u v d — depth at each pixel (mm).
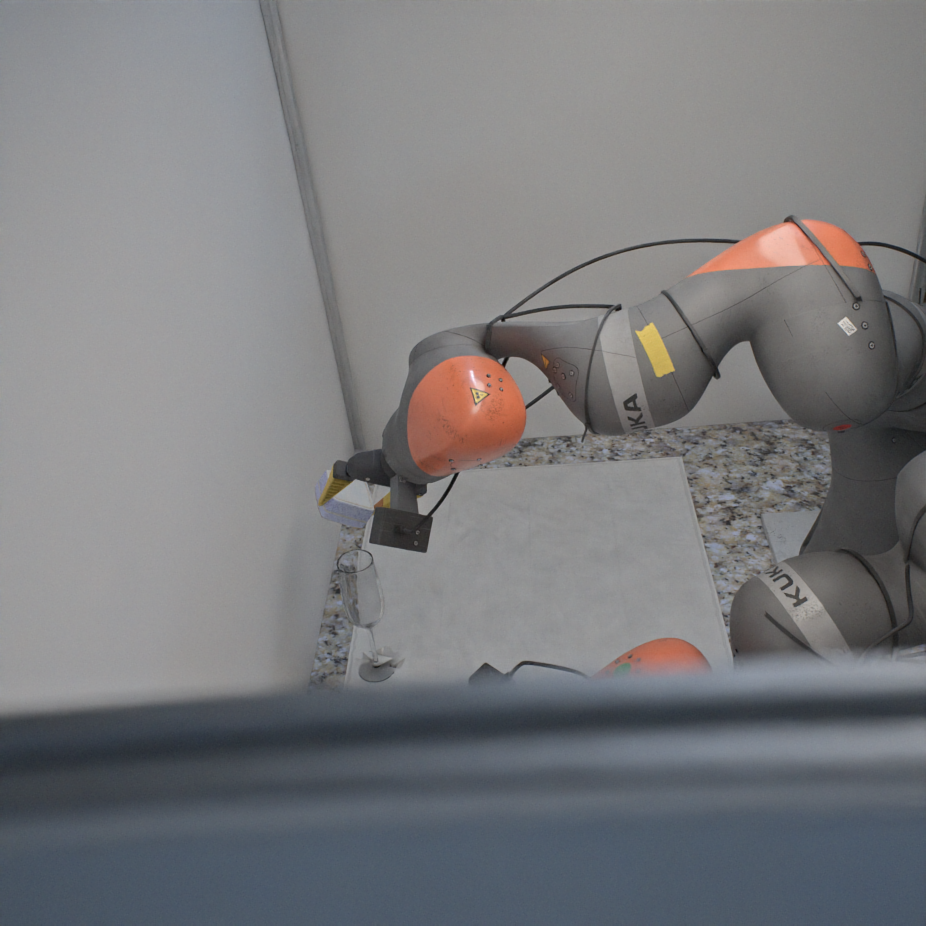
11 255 826
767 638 1142
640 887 140
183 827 139
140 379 1050
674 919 144
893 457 1526
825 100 1738
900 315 1229
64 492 877
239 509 1336
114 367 992
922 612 1160
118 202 1036
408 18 1678
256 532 1402
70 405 899
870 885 138
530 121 1762
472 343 1215
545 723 150
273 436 1520
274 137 1669
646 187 1821
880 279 1912
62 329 896
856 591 1138
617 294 1935
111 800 143
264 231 1560
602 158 1794
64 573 868
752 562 1754
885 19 1672
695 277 1139
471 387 1154
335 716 151
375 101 1749
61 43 949
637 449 2050
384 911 144
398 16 1677
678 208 1841
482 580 1780
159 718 154
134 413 1029
